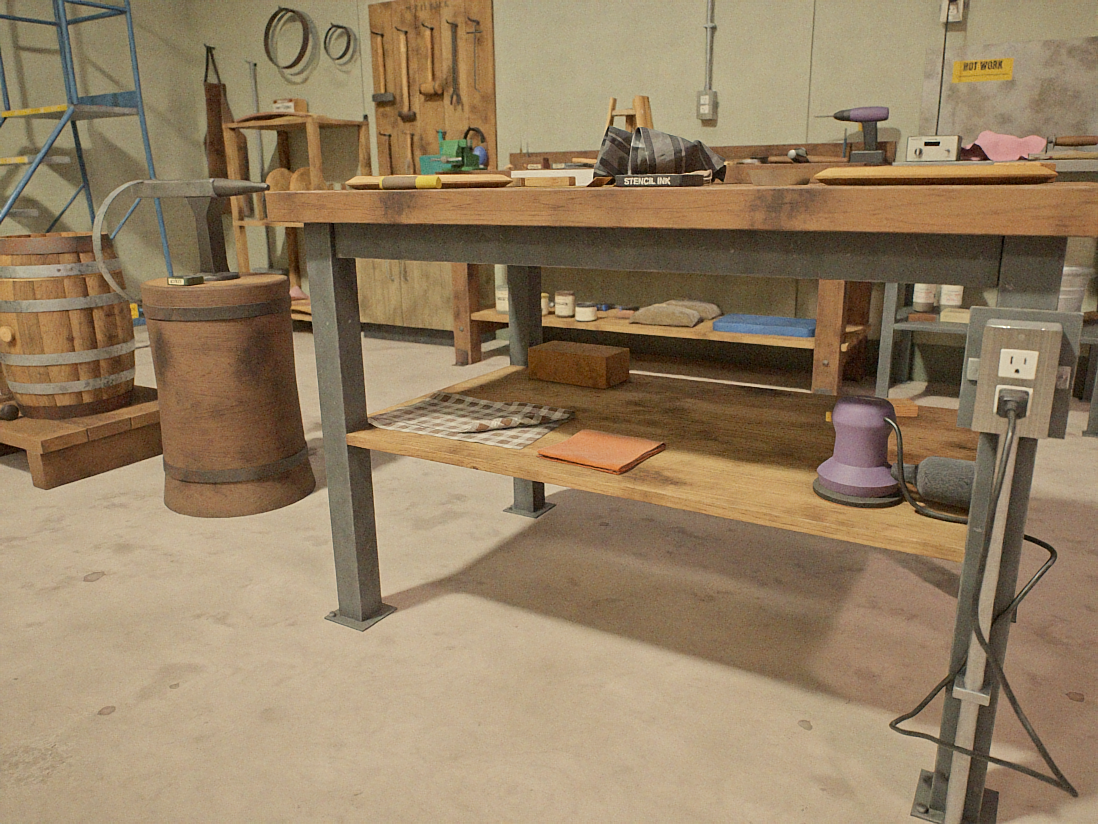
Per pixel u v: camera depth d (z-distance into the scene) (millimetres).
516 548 1902
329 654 1481
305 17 4559
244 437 2079
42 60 4345
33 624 1591
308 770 1186
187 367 2017
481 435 1457
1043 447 2556
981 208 860
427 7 4127
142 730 1276
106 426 2413
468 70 4096
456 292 3759
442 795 1134
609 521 2046
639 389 1767
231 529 2026
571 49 3820
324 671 1429
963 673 1024
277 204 1372
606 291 4028
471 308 3764
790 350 3642
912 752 1205
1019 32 2944
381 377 3602
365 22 4365
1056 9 2873
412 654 1478
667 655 1464
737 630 1542
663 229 1095
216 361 2014
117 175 4783
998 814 1082
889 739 1234
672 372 3622
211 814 1102
